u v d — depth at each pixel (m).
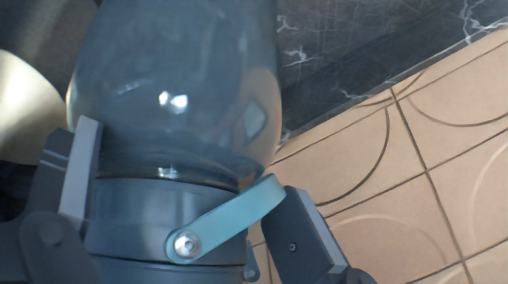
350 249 0.350
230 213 0.093
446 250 0.307
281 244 0.115
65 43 0.263
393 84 0.444
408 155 0.385
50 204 0.056
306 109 0.471
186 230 0.083
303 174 0.434
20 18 0.226
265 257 0.387
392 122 0.419
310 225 0.109
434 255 0.309
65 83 0.254
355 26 0.472
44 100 0.228
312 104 0.472
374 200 0.372
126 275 0.078
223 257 0.095
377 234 0.347
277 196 0.111
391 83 0.442
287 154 0.464
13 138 0.216
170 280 0.082
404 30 0.473
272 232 0.121
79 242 0.051
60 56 0.253
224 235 0.090
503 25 0.417
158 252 0.082
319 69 0.505
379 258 0.331
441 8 0.466
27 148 0.233
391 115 0.426
